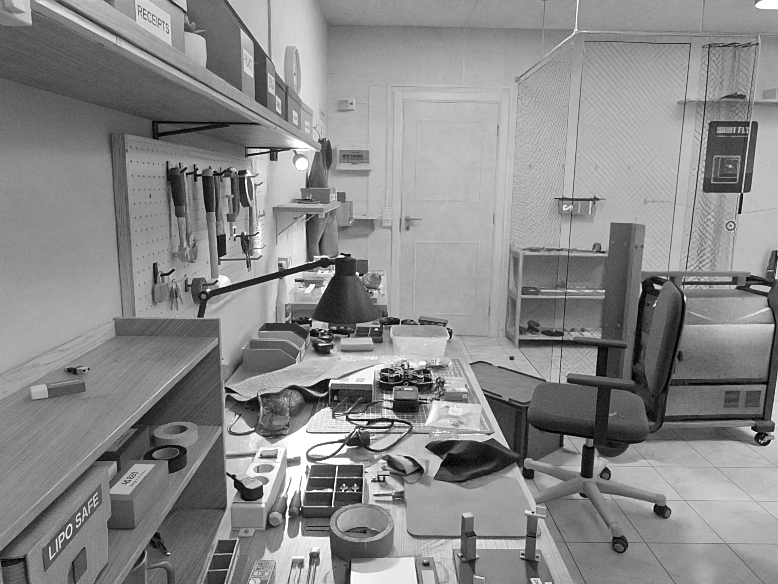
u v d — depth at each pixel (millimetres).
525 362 4455
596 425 2100
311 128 2011
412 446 1309
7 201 735
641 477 2702
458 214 5012
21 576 477
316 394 1607
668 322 2039
